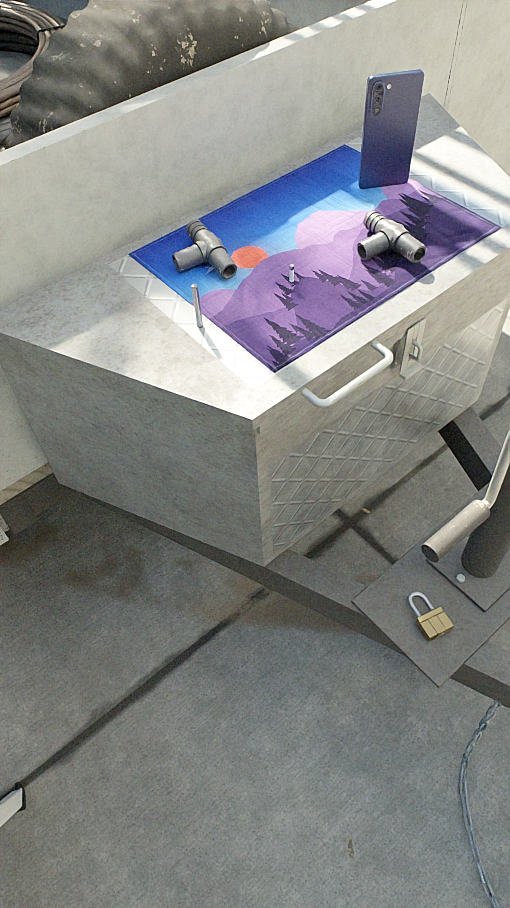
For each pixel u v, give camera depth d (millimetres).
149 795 1275
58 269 956
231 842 1223
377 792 1262
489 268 925
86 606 1516
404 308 859
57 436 1050
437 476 1689
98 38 888
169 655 1439
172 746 1327
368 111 926
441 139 1103
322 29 1008
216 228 977
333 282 893
